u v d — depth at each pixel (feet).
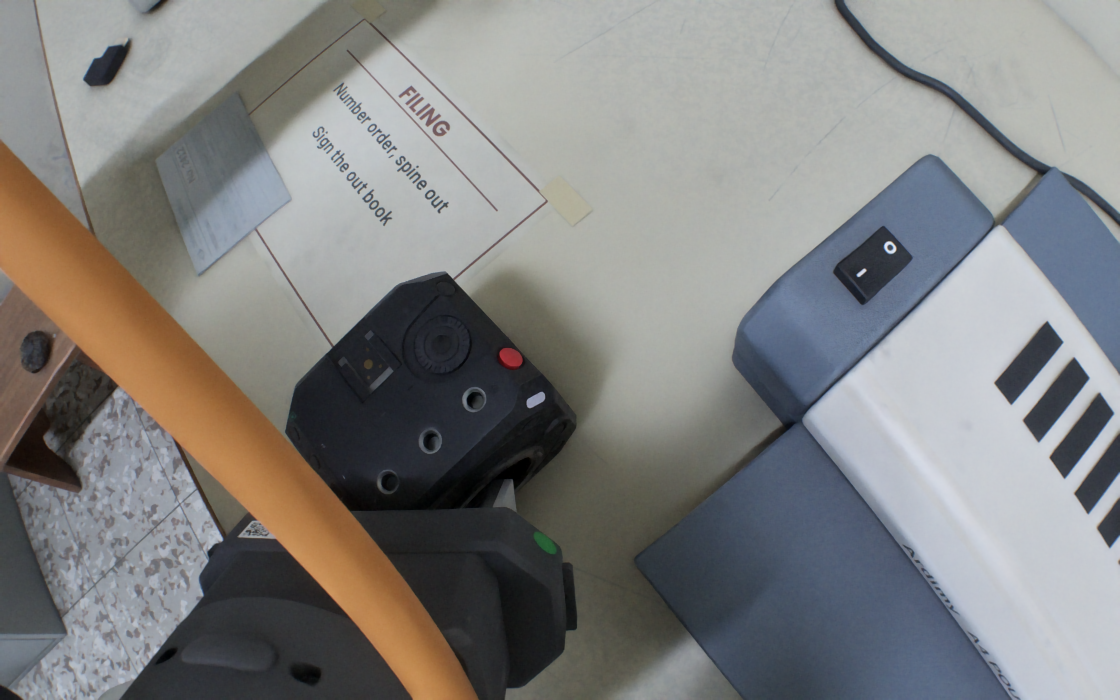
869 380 0.863
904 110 1.212
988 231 0.908
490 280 1.258
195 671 0.399
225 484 0.190
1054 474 0.789
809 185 1.206
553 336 1.213
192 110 1.506
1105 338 0.931
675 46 1.322
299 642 0.447
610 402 1.170
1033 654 0.745
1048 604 0.739
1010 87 1.188
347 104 1.414
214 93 1.506
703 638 0.942
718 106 1.273
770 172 1.224
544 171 1.295
